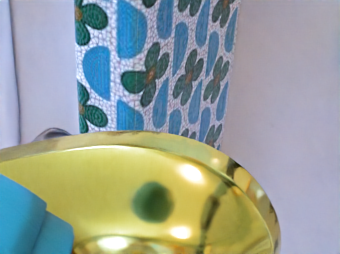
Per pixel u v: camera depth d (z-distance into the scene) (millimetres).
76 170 85
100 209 83
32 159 89
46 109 483
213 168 81
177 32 259
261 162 407
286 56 354
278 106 376
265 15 345
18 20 444
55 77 458
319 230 415
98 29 238
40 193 88
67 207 86
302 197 406
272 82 368
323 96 356
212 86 324
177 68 273
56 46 439
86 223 84
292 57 352
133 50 235
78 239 84
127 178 82
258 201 82
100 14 233
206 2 276
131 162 82
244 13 351
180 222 80
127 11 226
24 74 473
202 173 81
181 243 80
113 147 84
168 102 277
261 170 411
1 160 91
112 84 250
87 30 241
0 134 501
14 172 90
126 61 240
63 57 442
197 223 80
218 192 80
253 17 350
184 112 300
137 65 240
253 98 381
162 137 84
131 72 242
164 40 250
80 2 234
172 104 282
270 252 84
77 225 85
